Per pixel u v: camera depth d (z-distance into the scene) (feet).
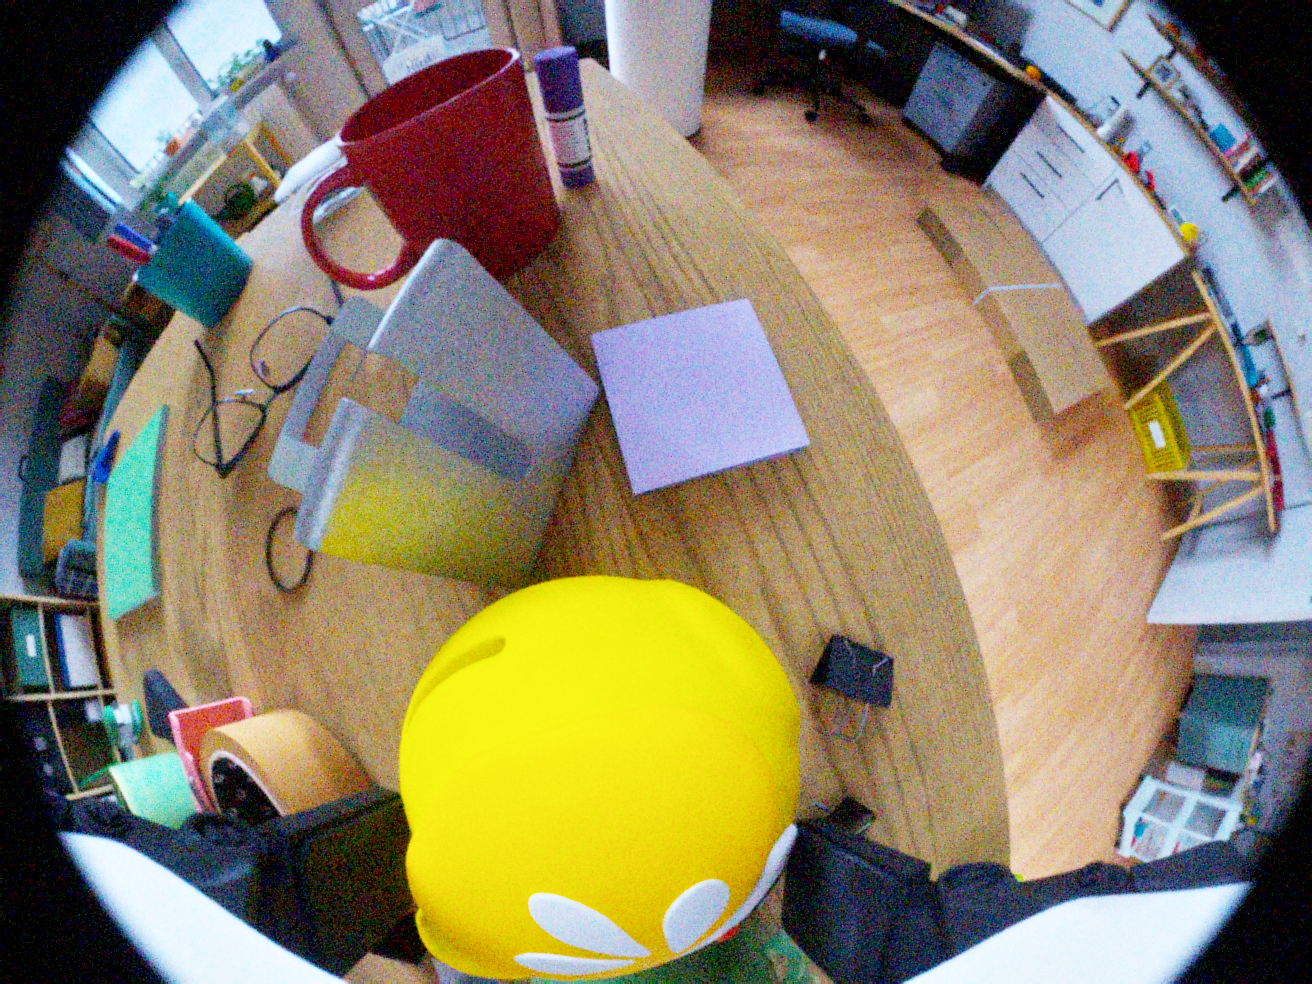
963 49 2.528
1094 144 1.598
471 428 0.495
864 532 0.491
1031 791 2.475
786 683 0.278
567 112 0.418
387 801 0.166
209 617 0.426
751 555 0.483
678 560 0.480
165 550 0.438
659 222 0.571
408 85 0.281
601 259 0.554
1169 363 2.625
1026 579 2.903
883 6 2.206
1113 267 2.490
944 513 2.991
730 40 3.670
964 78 2.489
